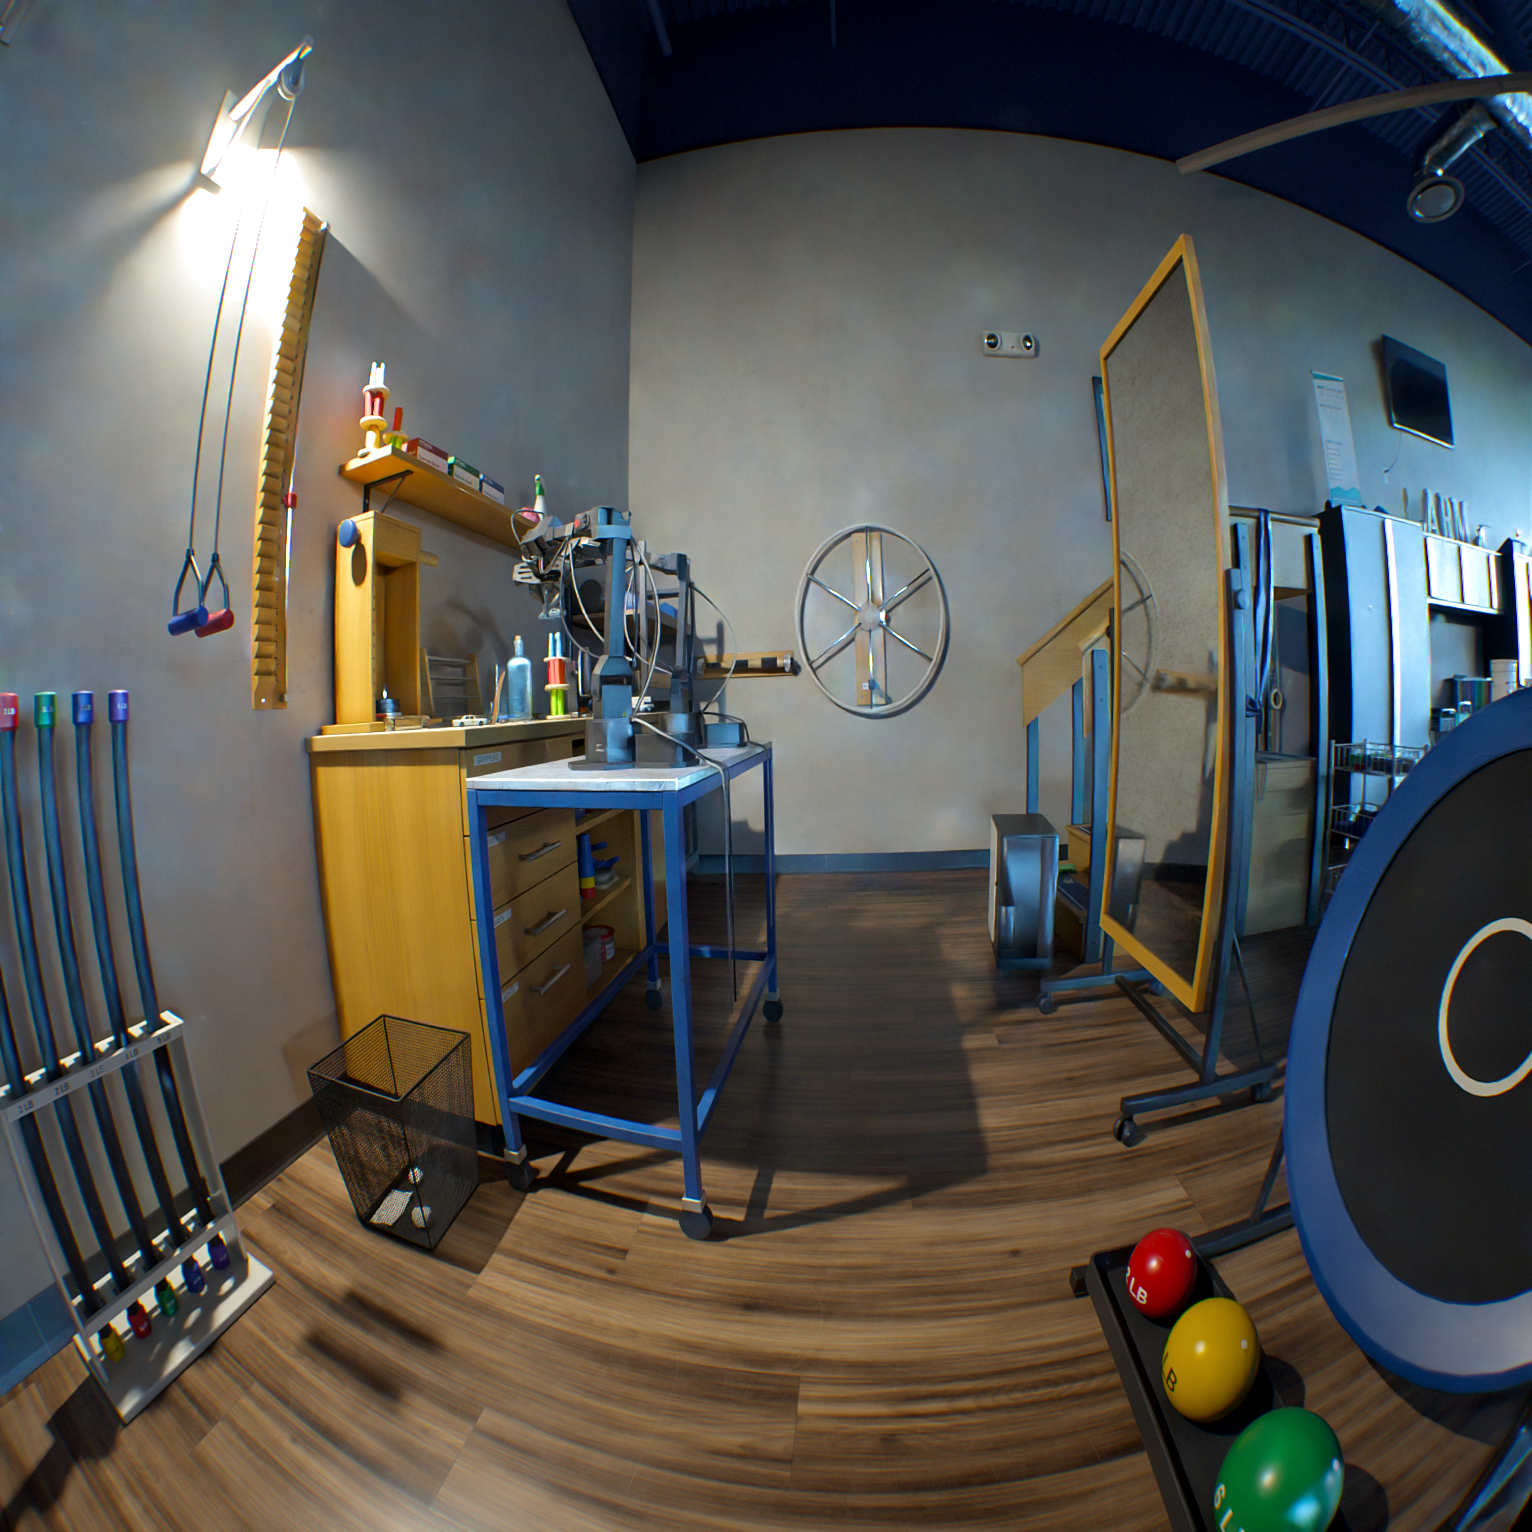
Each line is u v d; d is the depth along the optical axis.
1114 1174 1.003
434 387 1.682
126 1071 0.548
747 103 3.394
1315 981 0.723
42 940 0.483
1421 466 2.586
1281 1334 0.502
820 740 3.536
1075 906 2.141
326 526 1.263
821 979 2.168
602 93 2.830
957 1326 0.764
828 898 3.102
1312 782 1.819
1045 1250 0.872
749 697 3.593
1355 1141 0.509
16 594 0.443
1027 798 2.809
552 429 2.577
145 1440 0.287
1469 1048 0.358
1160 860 1.327
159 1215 0.615
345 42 0.958
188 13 0.464
